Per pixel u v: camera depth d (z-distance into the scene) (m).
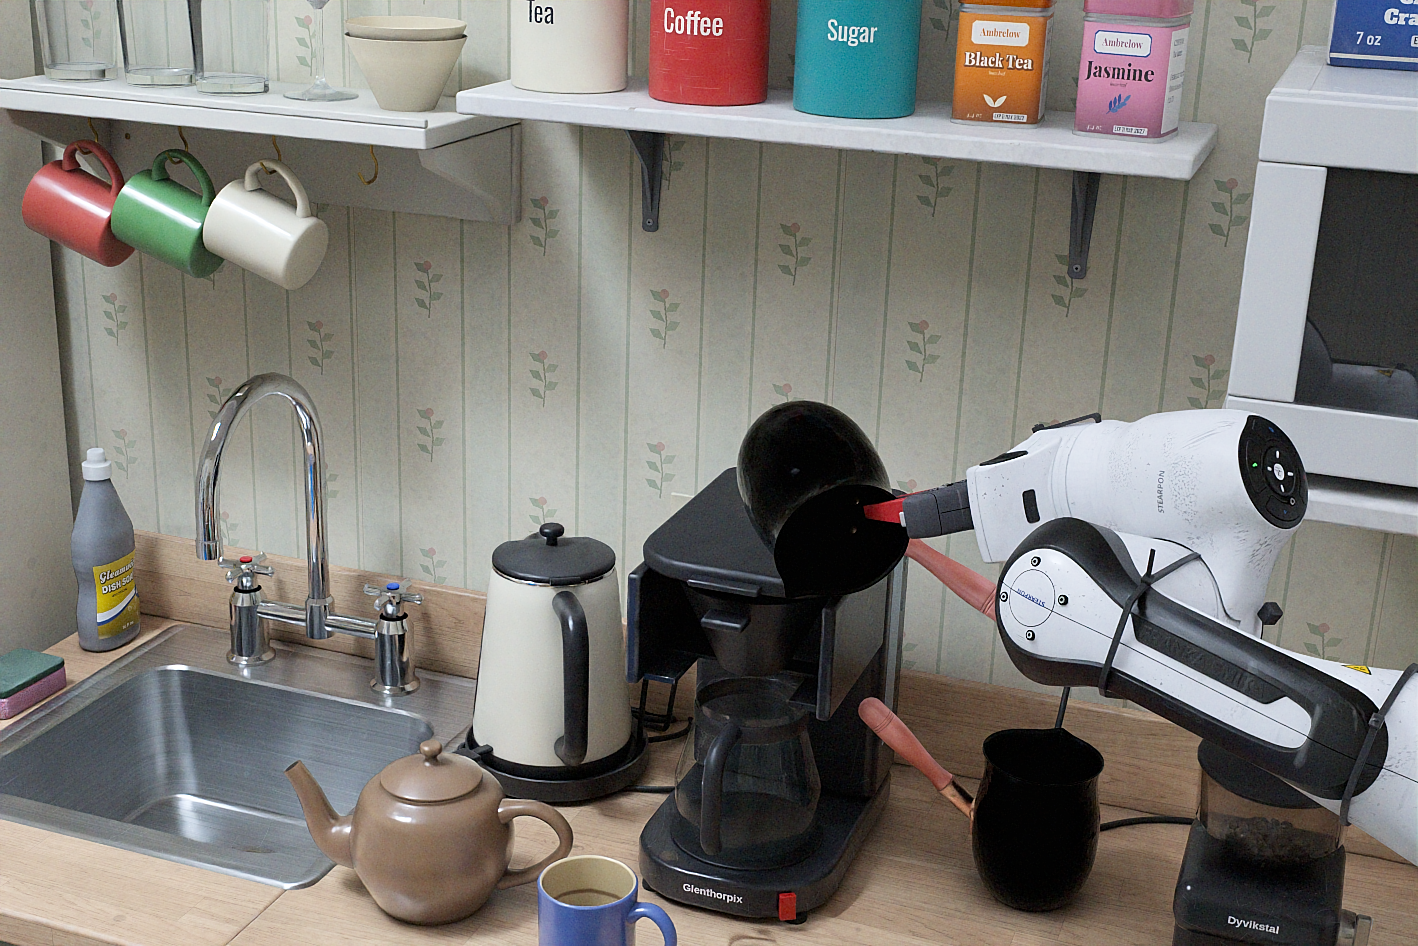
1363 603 1.703
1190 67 1.615
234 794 2.044
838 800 1.719
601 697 1.769
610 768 1.800
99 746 1.962
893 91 1.569
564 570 1.733
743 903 1.583
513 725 1.762
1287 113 1.224
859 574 1.405
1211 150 1.584
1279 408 1.284
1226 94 1.611
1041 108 1.561
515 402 1.949
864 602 1.569
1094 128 1.513
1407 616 1.692
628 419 1.909
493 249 1.904
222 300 2.039
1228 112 1.615
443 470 2.006
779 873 1.595
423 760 1.571
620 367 1.894
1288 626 1.733
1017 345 1.743
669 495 1.919
